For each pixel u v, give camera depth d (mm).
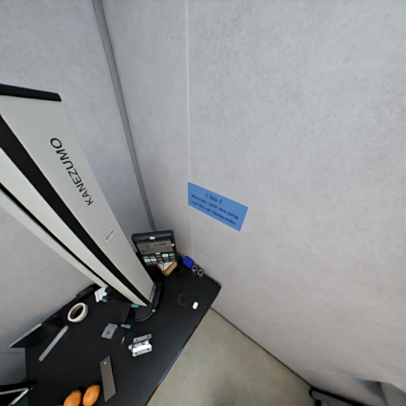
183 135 451
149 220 1052
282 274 481
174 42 298
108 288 486
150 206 964
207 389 878
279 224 391
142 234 501
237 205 460
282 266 462
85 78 425
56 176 206
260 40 208
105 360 504
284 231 391
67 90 401
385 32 131
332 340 476
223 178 442
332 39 160
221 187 467
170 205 760
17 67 298
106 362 499
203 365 998
